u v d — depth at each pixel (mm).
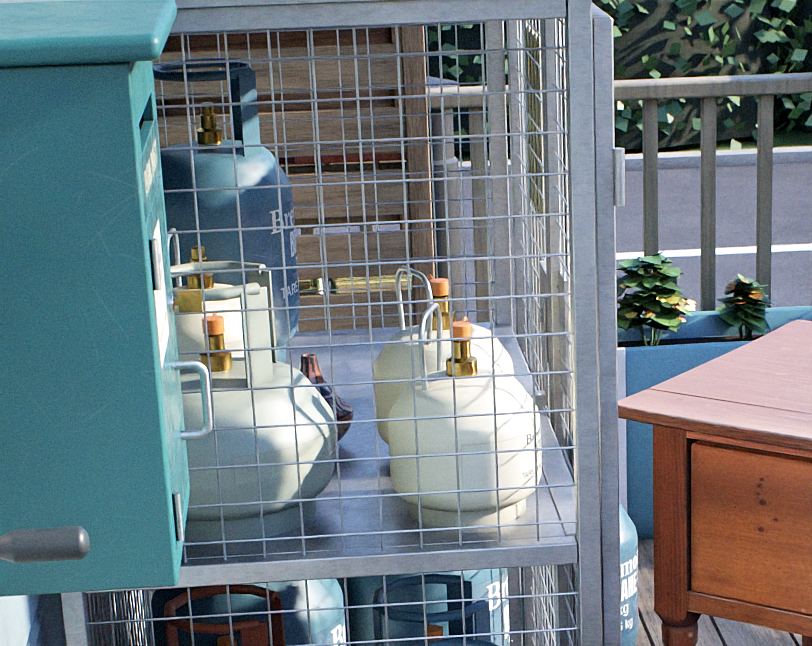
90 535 2191
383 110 4407
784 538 3023
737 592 3096
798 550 3017
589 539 2847
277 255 3611
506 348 3771
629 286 5088
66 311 2107
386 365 3123
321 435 2890
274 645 3397
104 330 2118
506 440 2861
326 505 3015
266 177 3576
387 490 3069
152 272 2137
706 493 3071
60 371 2128
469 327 2884
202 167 3532
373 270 4522
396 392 3108
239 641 3522
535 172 3546
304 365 3214
